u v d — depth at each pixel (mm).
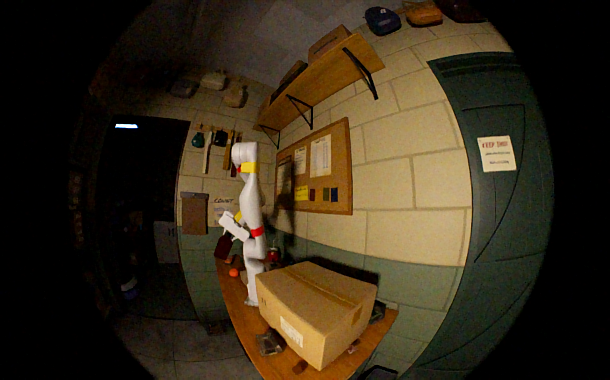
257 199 523
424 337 237
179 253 791
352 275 641
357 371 316
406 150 498
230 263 899
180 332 419
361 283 408
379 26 400
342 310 275
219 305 922
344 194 726
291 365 186
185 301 903
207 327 682
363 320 315
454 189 334
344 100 778
